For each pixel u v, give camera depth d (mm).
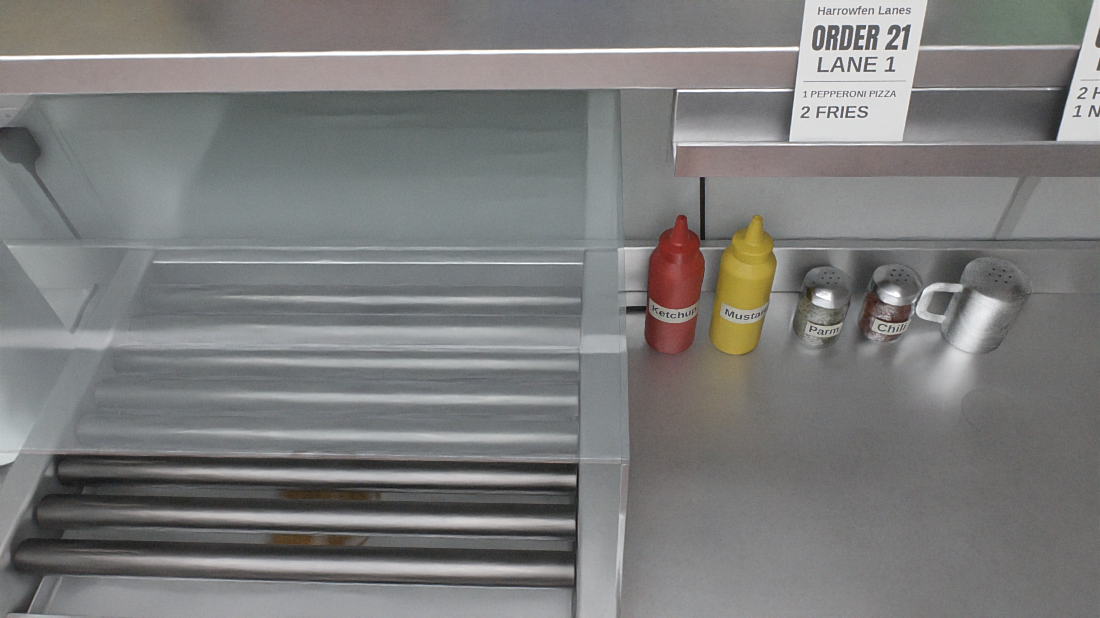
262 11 570
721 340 1003
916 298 959
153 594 756
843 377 986
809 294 965
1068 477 888
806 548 846
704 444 932
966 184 971
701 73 532
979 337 979
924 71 524
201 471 768
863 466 906
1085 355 994
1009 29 521
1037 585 812
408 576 698
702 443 933
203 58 538
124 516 741
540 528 721
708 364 1006
